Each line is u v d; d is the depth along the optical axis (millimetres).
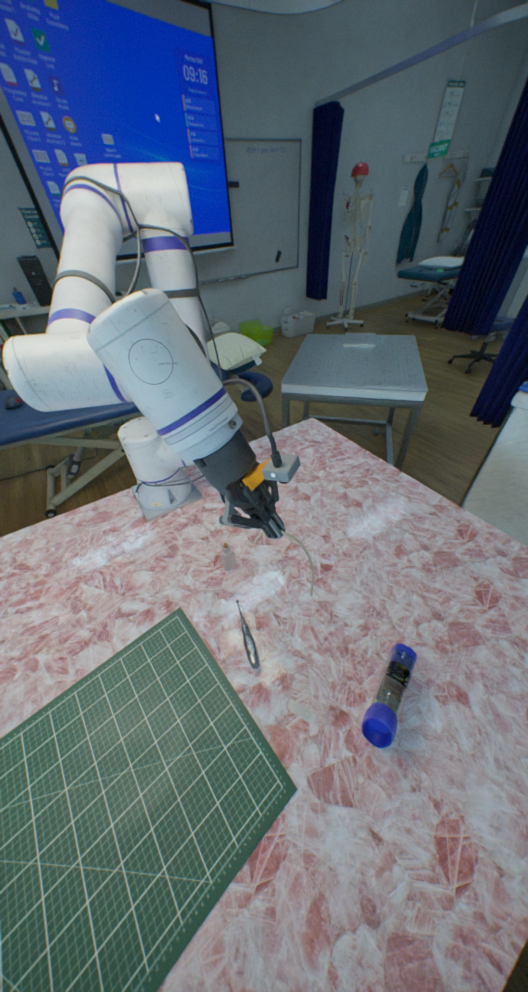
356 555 943
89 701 696
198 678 714
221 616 821
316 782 584
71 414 1814
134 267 3639
